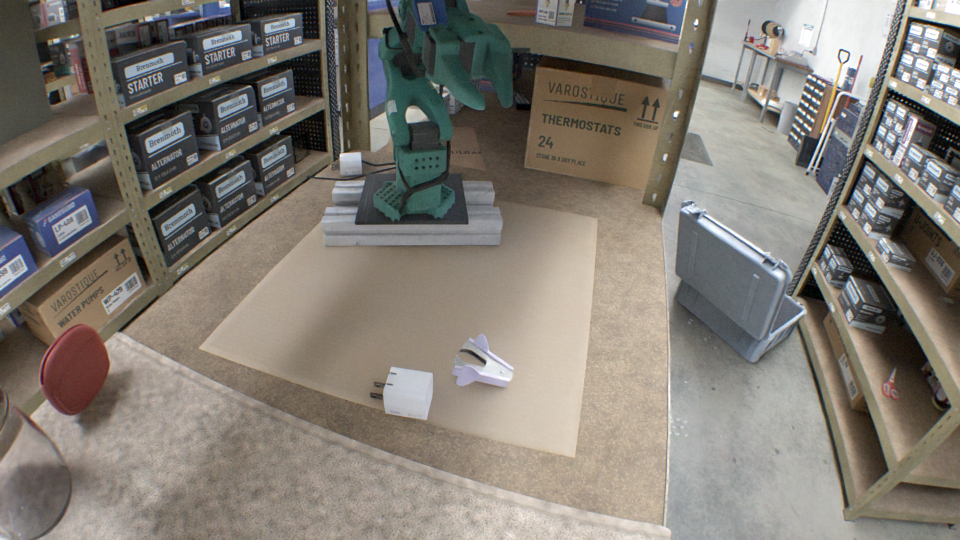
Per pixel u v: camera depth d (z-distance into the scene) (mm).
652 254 650
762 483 1267
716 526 1156
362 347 466
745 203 3007
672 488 1269
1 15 776
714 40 6695
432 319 509
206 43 1359
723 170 3498
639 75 875
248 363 432
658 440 394
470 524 320
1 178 769
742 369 1692
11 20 814
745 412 1513
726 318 1787
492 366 439
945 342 954
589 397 434
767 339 1610
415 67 423
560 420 410
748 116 5367
